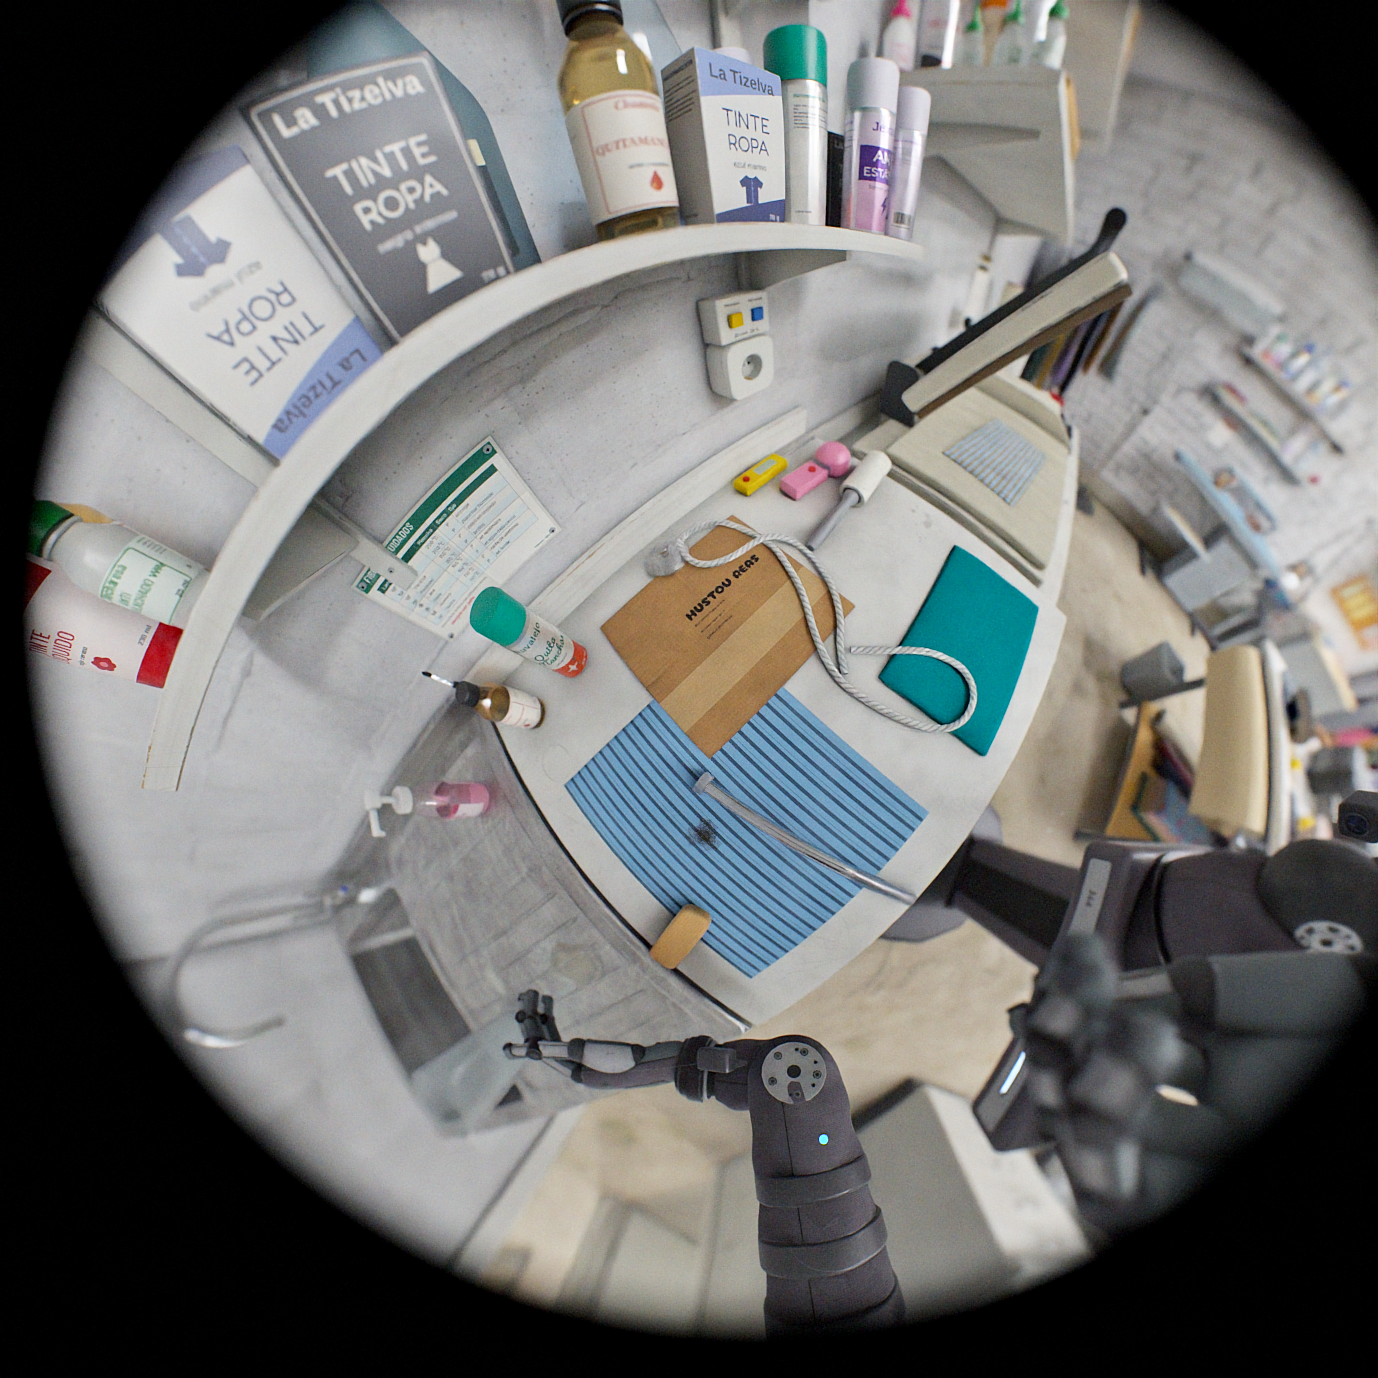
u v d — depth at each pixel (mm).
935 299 520
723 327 266
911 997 563
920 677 342
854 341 475
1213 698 357
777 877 263
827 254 176
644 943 225
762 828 275
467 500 217
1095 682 1075
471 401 165
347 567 132
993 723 306
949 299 557
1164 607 1180
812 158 83
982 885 535
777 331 354
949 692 331
